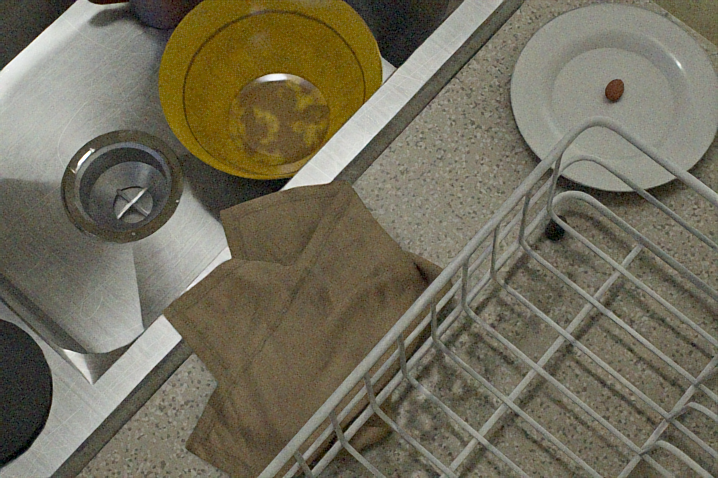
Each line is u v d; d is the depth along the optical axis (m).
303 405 0.732
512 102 0.797
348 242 0.762
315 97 1.031
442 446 0.737
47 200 1.009
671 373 0.750
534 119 0.795
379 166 0.802
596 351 0.756
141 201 1.063
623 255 0.778
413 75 0.820
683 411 0.674
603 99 0.809
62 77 1.047
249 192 1.008
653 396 0.746
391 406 0.747
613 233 0.783
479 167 0.800
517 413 0.721
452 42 0.828
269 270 0.764
